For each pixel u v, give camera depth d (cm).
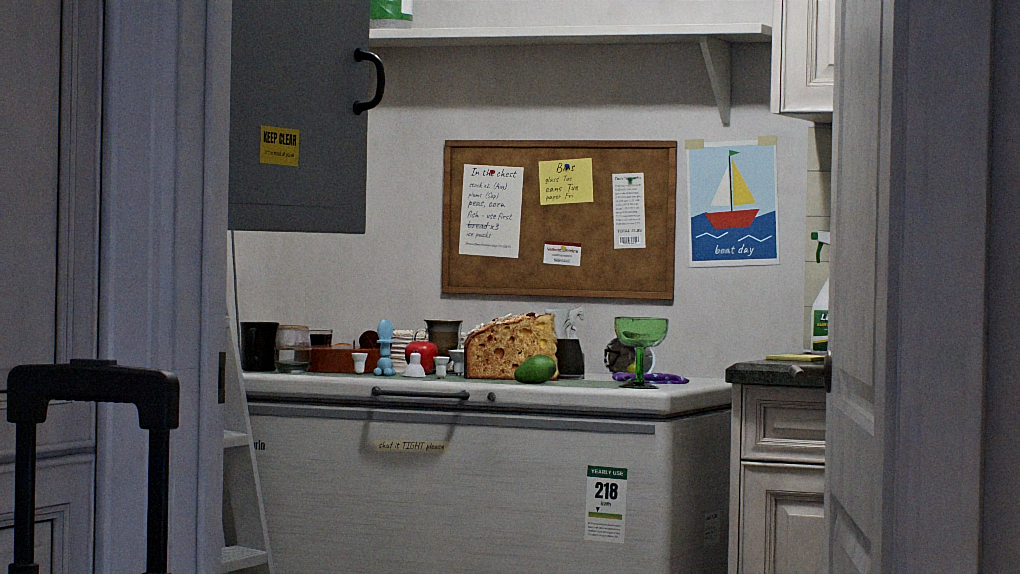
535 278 569.3
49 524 288.5
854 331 317.7
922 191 259.9
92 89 293.4
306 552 518.6
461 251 576.2
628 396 491.1
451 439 506.0
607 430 493.0
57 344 288.9
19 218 279.3
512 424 500.7
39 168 282.9
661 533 489.6
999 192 258.2
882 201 282.0
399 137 583.1
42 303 284.1
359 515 513.9
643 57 560.1
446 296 578.8
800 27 510.5
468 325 576.7
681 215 556.9
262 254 572.1
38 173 282.7
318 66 340.6
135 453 295.5
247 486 517.8
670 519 490.8
